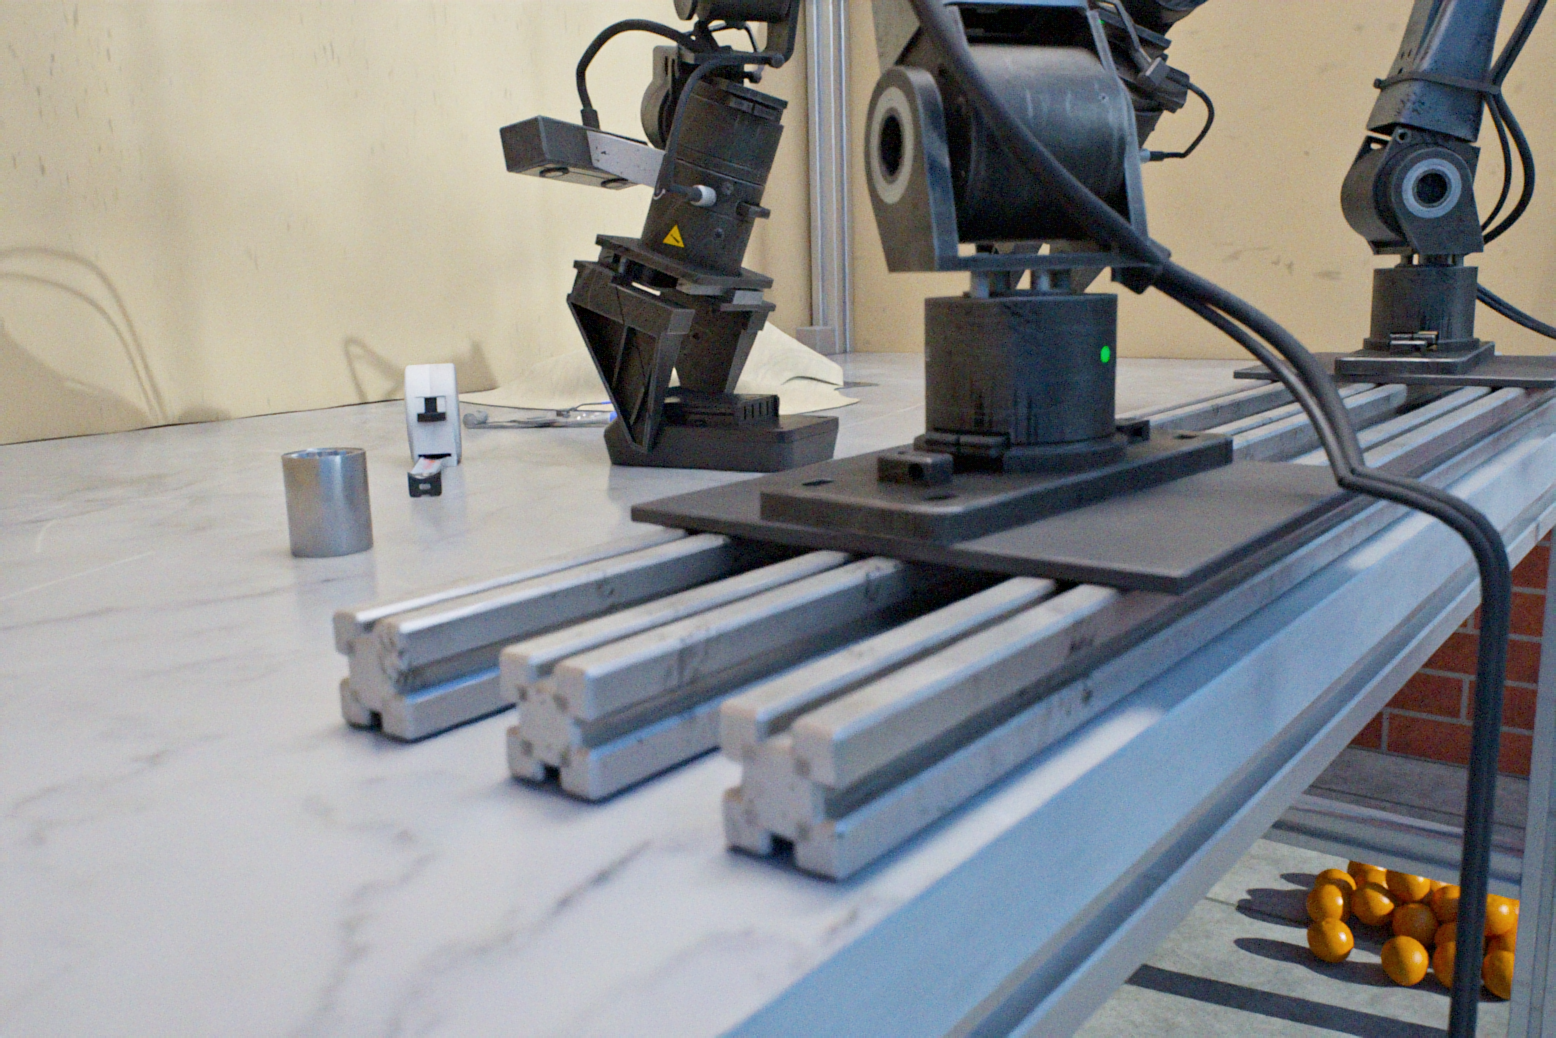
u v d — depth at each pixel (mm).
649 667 289
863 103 1675
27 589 498
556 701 282
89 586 501
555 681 281
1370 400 749
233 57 1081
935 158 408
